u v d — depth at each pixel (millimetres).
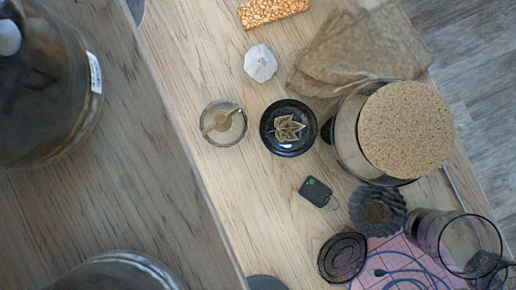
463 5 1644
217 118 569
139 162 335
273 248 691
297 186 695
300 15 705
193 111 698
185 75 700
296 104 669
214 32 703
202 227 334
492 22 1642
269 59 657
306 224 693
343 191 696
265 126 675
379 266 688
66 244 333
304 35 704
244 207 693
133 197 334
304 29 704
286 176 695
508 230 1615
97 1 339
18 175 334
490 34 1641
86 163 335
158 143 336
